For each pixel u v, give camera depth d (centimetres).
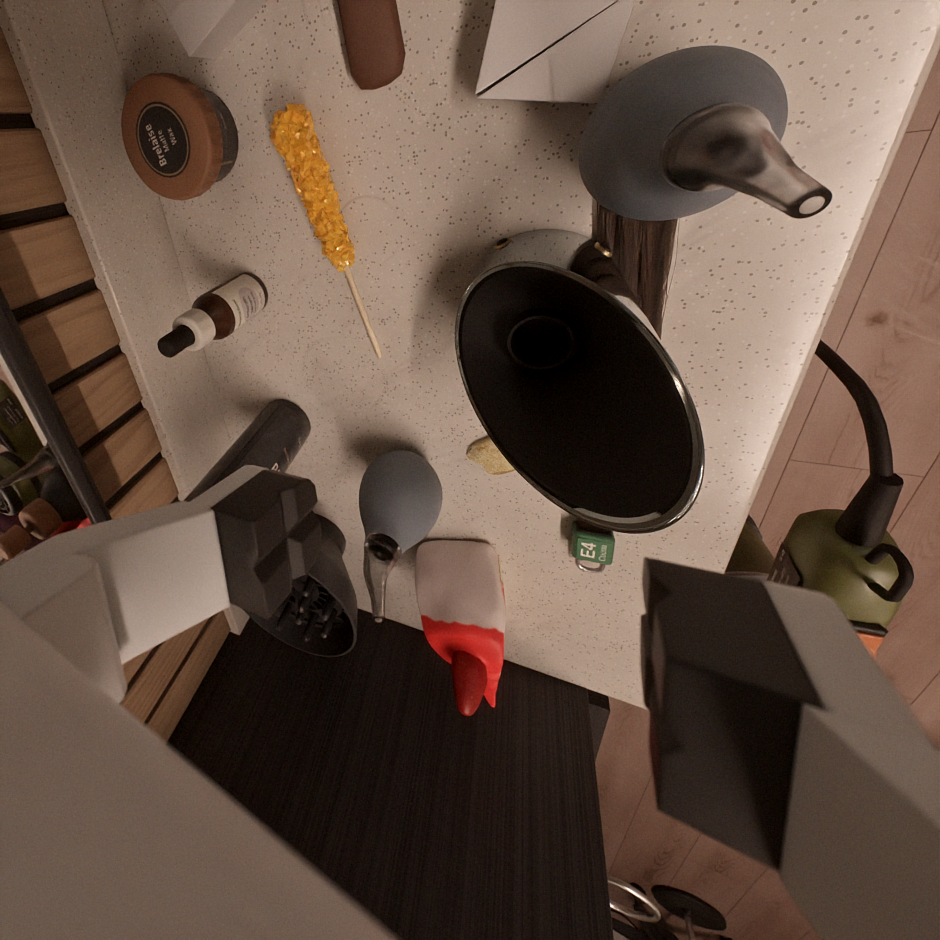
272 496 7.1
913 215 69.0
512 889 28.0
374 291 28.1
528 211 22.3
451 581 32.8
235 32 24.0
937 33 14.7
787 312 19.7
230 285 29.2
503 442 18.9
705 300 20.8
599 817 30.2
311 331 31.7
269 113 25.7
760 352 20.8
